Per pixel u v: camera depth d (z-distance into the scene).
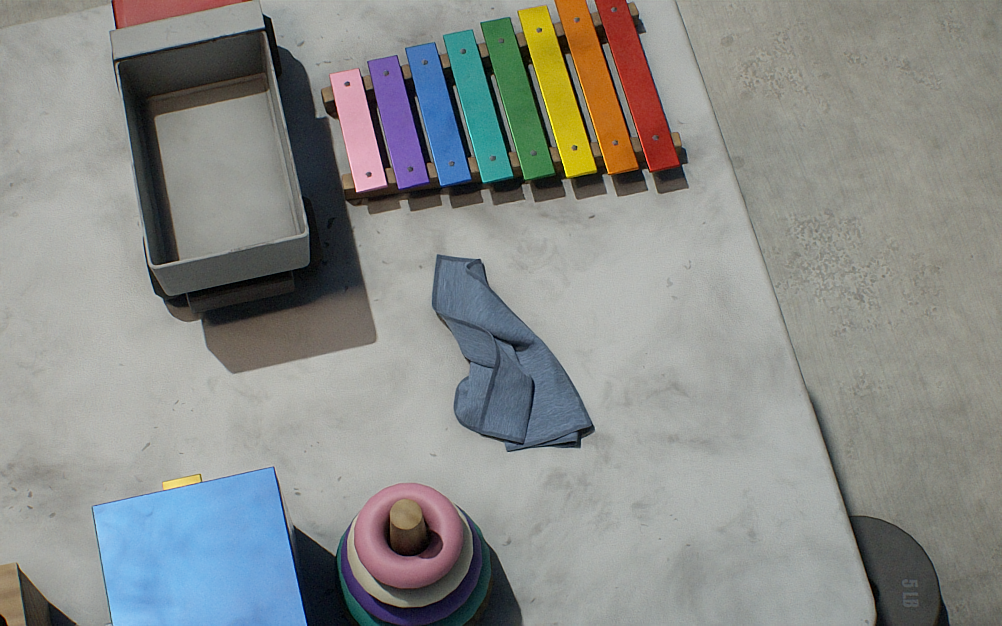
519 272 1.539
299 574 1.323
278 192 1.487
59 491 1.454
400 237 1.550
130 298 1.524
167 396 1.489
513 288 1.533
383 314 1.521
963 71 2.494
